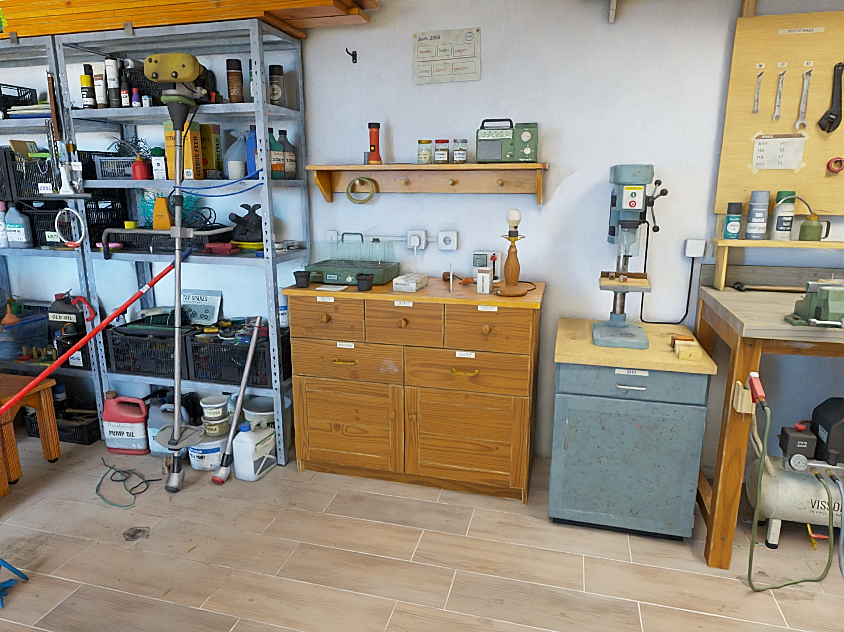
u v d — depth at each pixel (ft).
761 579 6.334
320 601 6.009
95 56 9.468
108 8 7.857
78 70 9.702
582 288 8.323
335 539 7.046
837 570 6.479
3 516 7.534
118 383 11.027
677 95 7.449
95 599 6.039
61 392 10.583
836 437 6.408
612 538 7.061
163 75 7.257
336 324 7.853
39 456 9.172
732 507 6.303
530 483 8.344
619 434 6.749
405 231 8.831
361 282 7.703
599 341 6.974
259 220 8.791
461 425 7.725
